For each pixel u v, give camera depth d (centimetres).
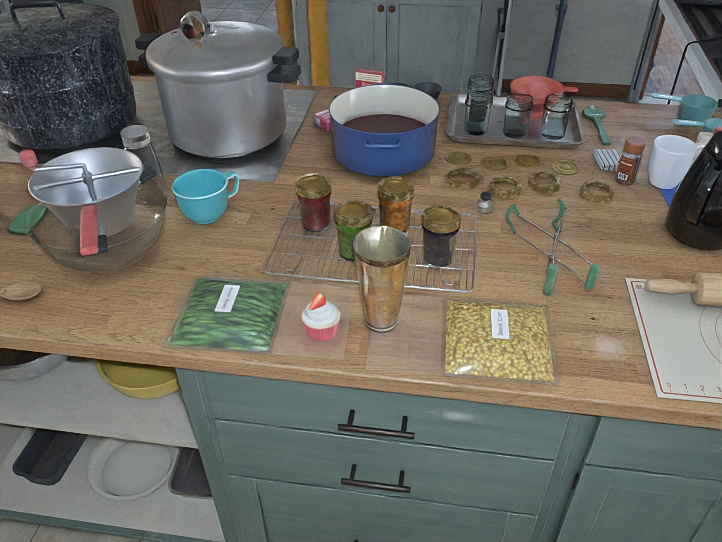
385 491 132.9
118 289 123.7
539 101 166.1
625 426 108.7
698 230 127.0
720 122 165.0
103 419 151.2
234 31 155.0
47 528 183.8
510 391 103.5
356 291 122.2
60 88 152.5
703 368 106.1
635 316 115.9
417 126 162.7
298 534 151.9
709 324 113.8
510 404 105.2
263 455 131.5
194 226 139.1
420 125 163.1
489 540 140.2
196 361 110.9
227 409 123.3
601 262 127.7
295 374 108.9
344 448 125.5
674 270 125.5
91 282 125.4
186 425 149.5
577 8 362.6
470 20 334.6
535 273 125.5
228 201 146.3
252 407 121.7
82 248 101.5
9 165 160.0
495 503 129.4
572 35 372.3
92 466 180.9
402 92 163.3
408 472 127.2
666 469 114.2
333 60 360.0
